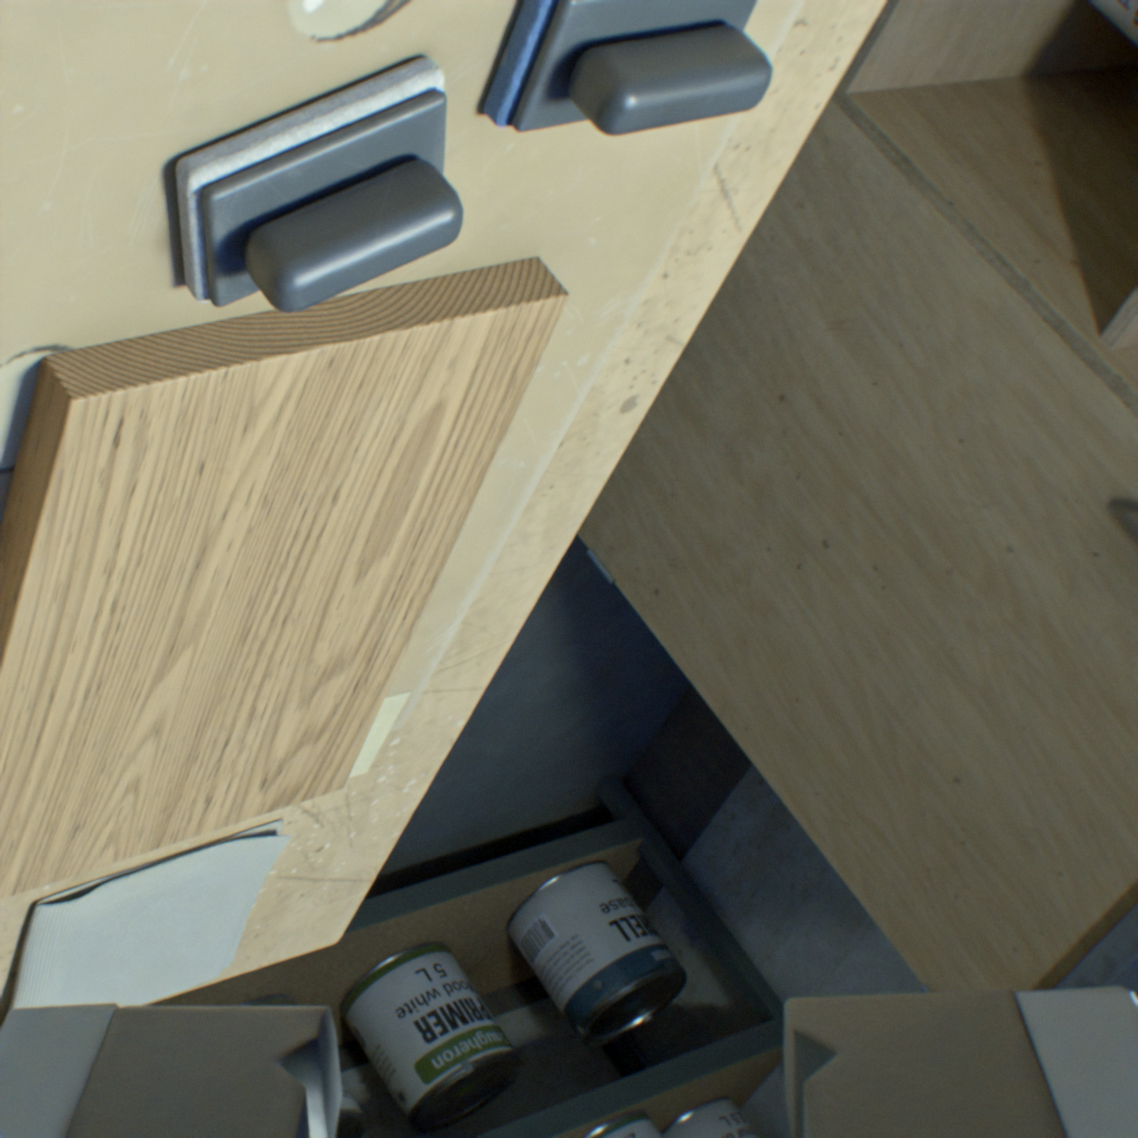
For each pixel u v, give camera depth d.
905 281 2.298
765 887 3.521
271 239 0.716
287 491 0.844
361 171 0.731
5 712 0.862
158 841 1.003
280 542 0.868
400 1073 3.413
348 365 0.803
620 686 3.452
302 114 0.718
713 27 0.760
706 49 0.749
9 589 0.816
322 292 0.720
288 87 0.713
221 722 0.951
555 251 0.853
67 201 0.702
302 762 1.014
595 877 3.560
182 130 0.704
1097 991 0.101
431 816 3.468
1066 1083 0.094
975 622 2.305
